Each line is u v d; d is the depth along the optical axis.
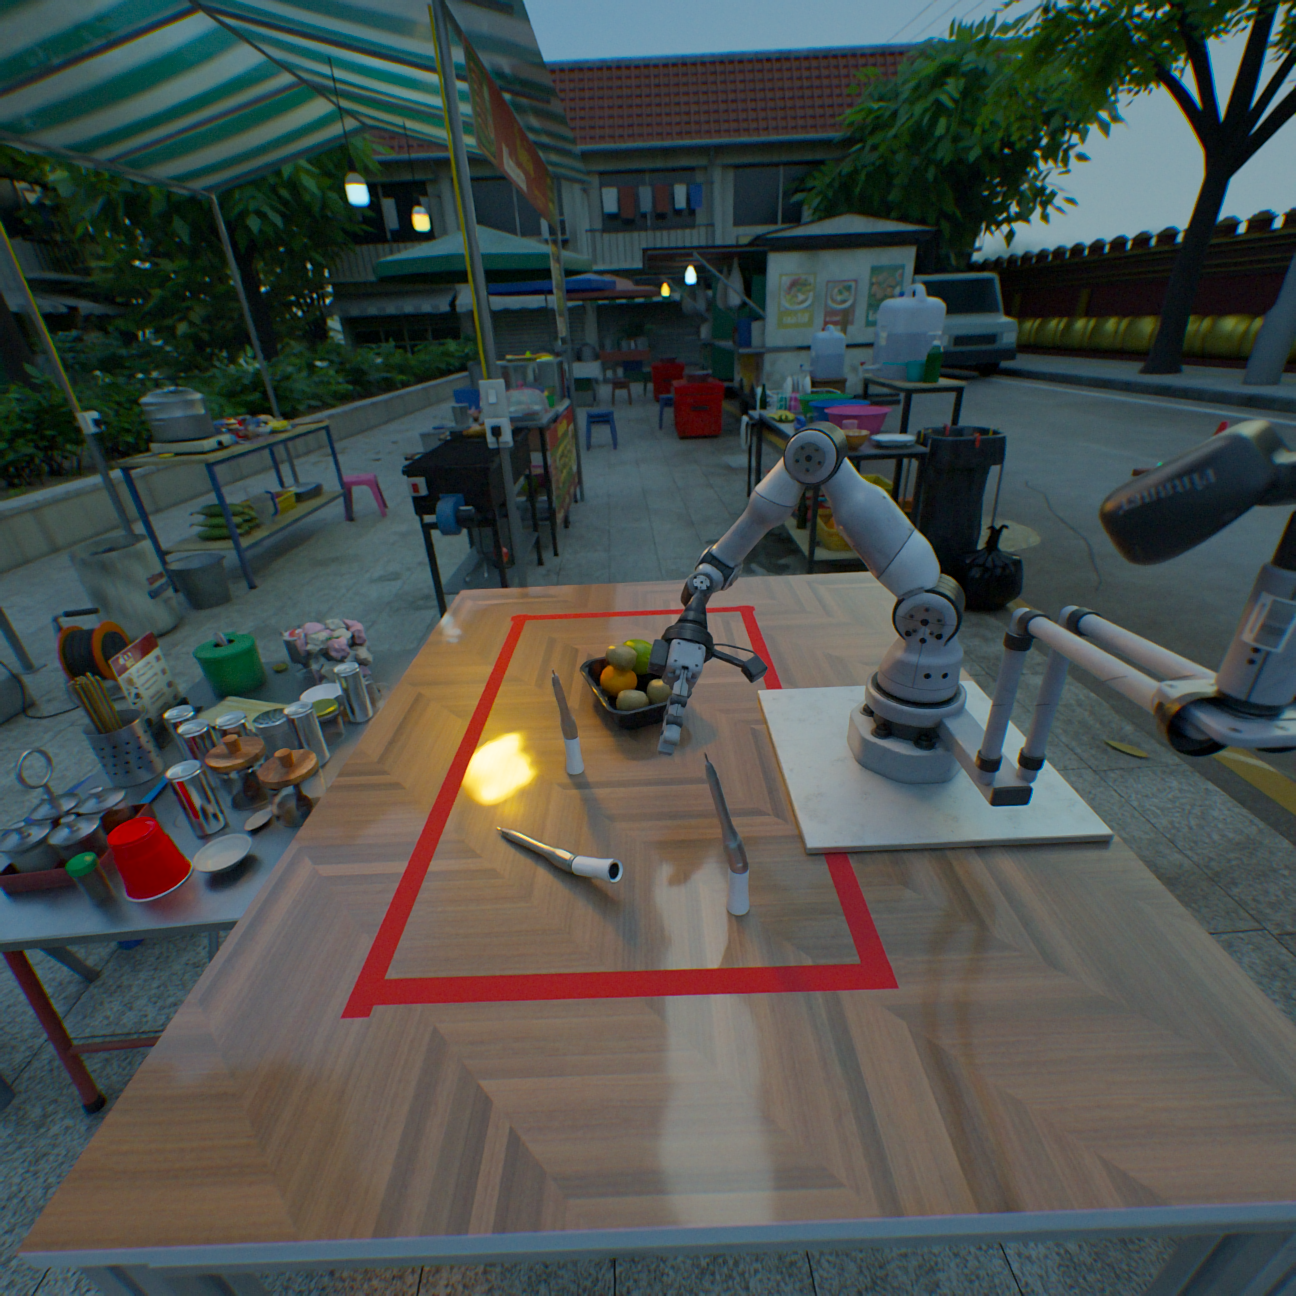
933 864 0.697
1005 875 0.680
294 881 0.715
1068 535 3.997
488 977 0.598
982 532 4.122
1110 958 0.589
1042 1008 0.550
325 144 4.200
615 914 0.656
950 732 0.747
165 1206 0.450
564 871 0.711
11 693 2.547
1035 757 0.647
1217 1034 0.524
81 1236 0.437
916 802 0.768
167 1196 0.455
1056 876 0.676
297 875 0.722
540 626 1.296
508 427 2.421
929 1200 0.435
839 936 0.622
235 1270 0.469
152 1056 0.545
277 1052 0.544
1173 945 0.598
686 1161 0.461
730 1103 0.494
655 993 0.577
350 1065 0.532
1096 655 0.458
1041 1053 0.517
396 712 1.025
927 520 3.195
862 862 0.704
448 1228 0.432
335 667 1.411
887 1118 0.480
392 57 2.642
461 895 0.687
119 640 2.693
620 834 0.759
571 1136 0.478
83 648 2.558
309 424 4.527
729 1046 0.532
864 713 0.859
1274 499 0.310
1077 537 3.956
